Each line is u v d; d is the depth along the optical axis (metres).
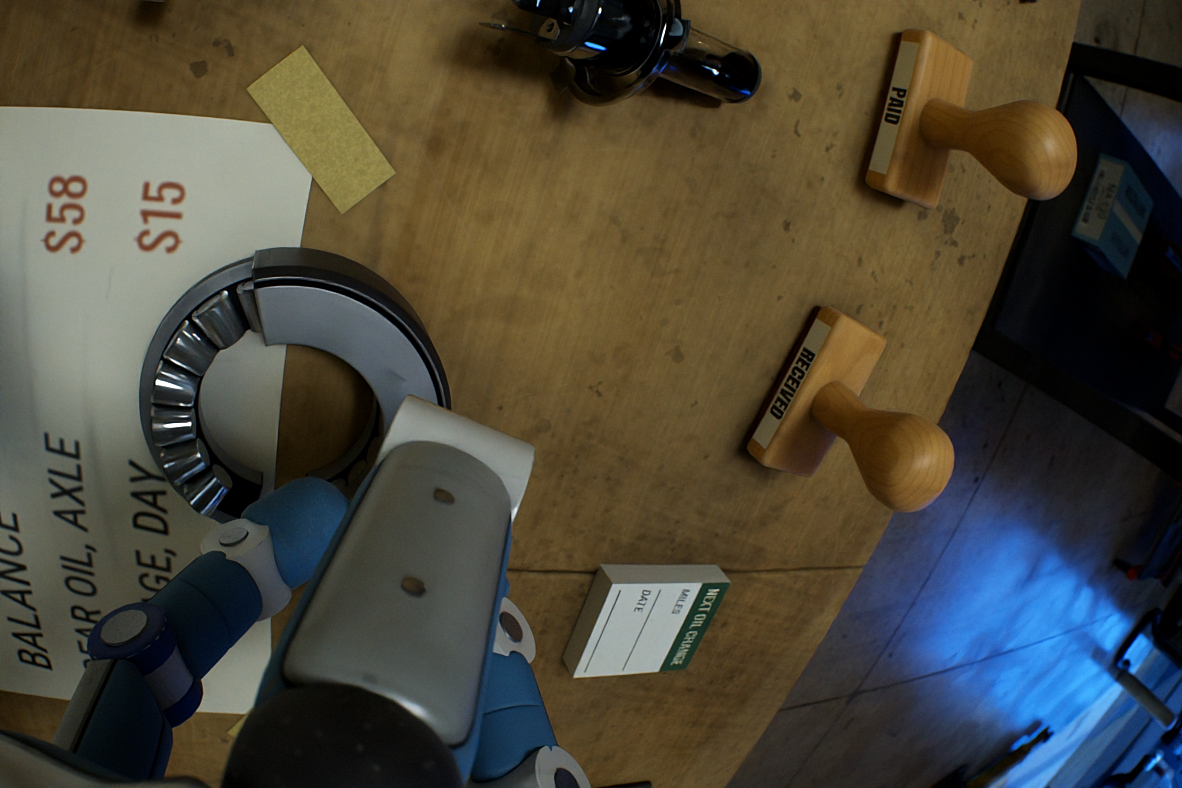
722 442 0.270
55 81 0.134
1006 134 0.178
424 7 0.165
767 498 0.294
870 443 0.221
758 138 0.218
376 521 0.067
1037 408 2.084
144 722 0.089
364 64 0.167
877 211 0.249
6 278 0.149
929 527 2.097
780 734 2.350
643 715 0.334
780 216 0.235
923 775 3.400
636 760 0.353
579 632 0.282
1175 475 0.991
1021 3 0.231
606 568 0.273
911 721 2.849
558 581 0.270
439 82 0.177
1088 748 6.363
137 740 0.085
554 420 0.238
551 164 0.199
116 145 0.149
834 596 0.349
